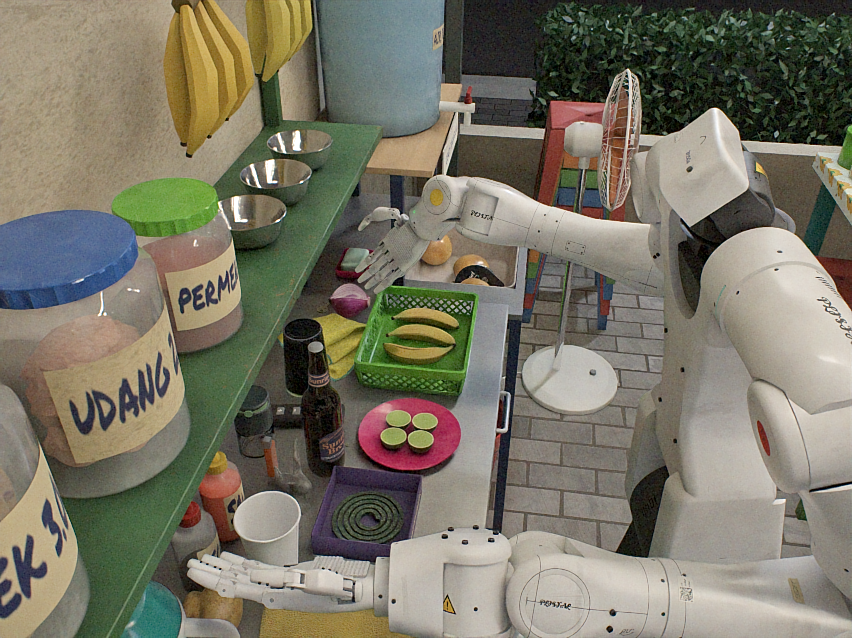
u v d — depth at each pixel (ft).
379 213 4.633
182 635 2.413
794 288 2.049
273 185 3.772
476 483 3.854
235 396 2.498
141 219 2.403
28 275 1.812
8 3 2.279
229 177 3.907
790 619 2.290
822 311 1.968
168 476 2.205
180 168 3.504
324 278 5.739
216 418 2.410
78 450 2.006
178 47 2.734
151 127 3.203
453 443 4.031
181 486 2.174
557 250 4.120
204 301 2.579
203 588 3.257
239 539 3.554
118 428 2.020
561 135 8.518
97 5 2.735
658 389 3.164
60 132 2.587
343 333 4.734
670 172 2.359
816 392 1.881
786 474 1.918
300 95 5.200
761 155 10.095
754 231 2.294
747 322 2.094
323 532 3.583
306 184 3.599
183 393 2.255
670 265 2.810
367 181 7.635
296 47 3.842
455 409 4.315
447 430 4.127
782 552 6.957
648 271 3.894
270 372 4.574
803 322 1.958
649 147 10.252
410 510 3.697
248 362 2.647
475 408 4.323
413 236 4.554
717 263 2.310
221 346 2.721
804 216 10.488
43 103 2.484
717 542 2.959
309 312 5.104
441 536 2.351
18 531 1.521
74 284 1.797
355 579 2.303
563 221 4.082
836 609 2.303
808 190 10.272
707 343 2.448
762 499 2.816
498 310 5.142
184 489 2.164
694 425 2.816
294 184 3.517
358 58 4.953
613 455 7.961
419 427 4.067
